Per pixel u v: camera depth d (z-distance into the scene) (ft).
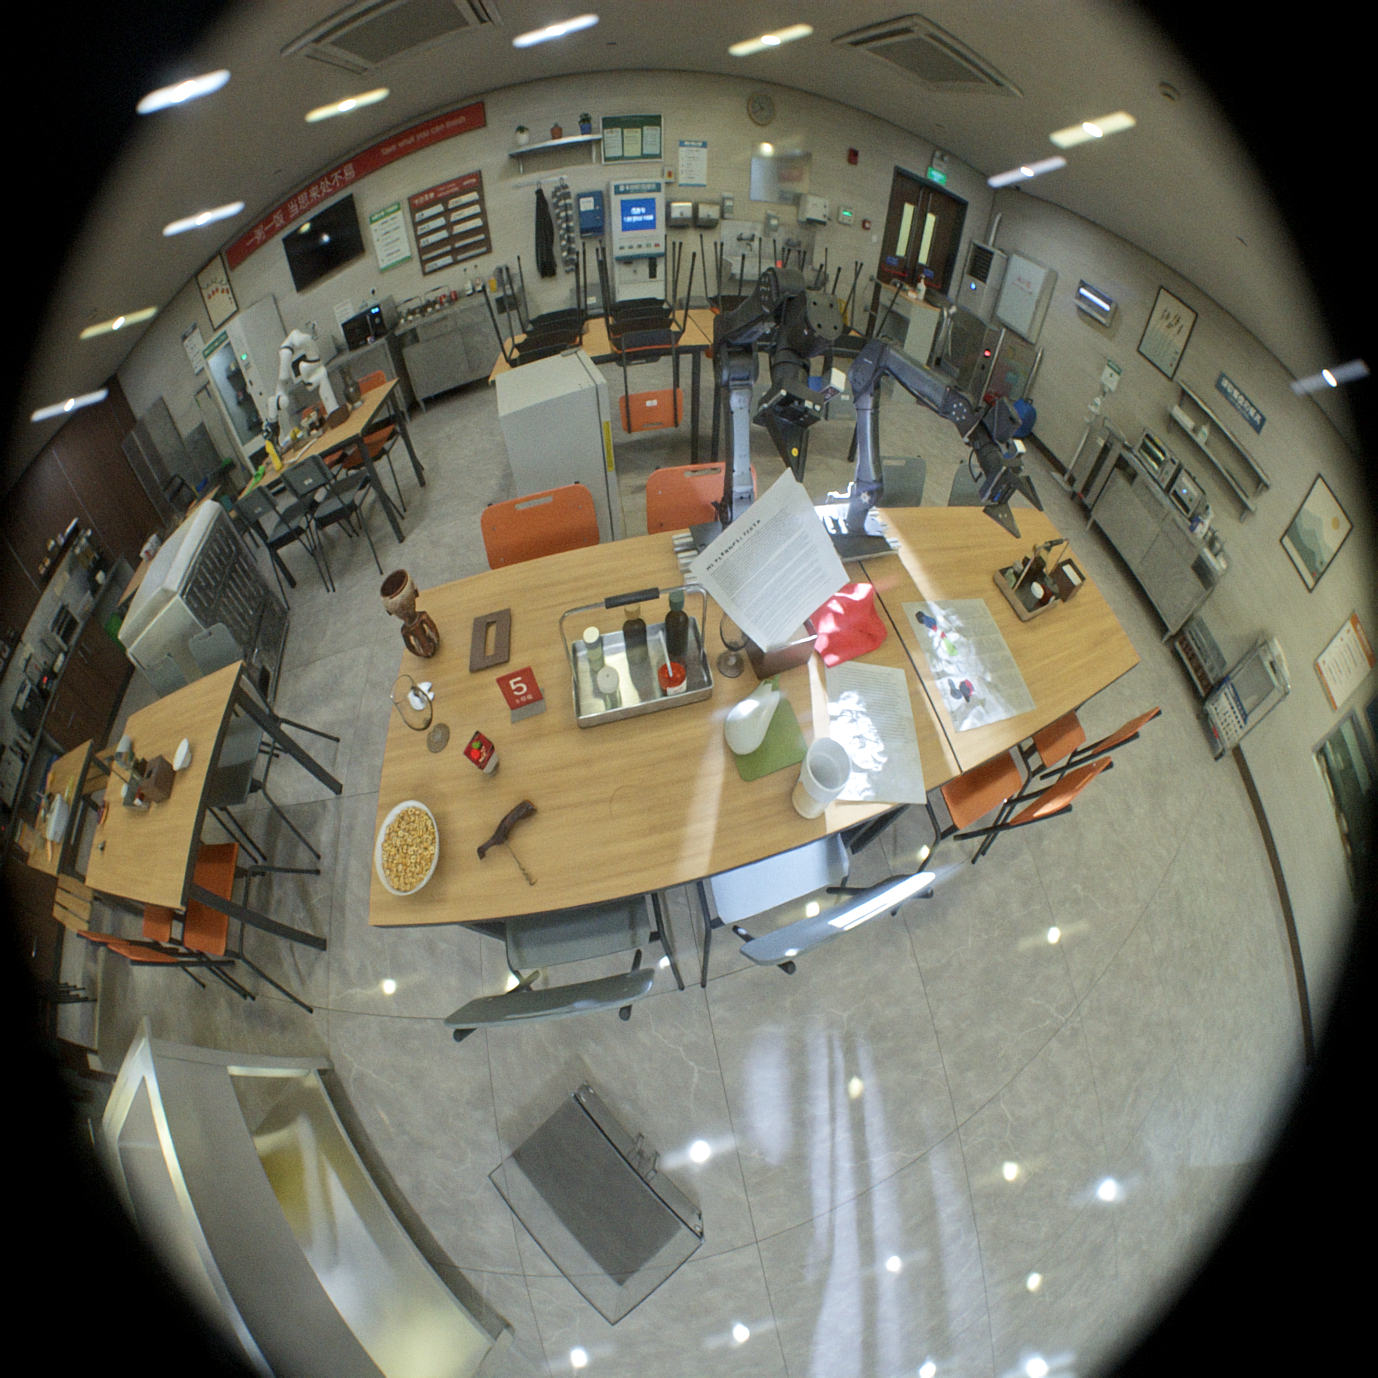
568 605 3.096
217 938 2.110
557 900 2.029
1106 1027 2.738
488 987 3.664
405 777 2.335
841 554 3.277
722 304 7.818
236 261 4.881
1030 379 10.802
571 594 3.155
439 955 3.769
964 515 3.964
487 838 2.178
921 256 14.432
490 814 2.254
